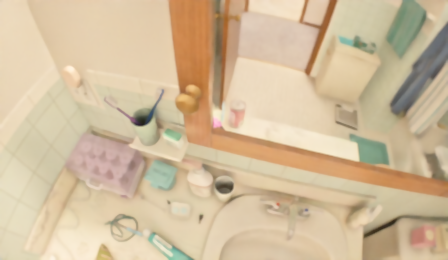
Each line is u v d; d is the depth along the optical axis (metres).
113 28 0.376
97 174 0.673
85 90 0.557
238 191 0.750
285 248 0.744
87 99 0.600
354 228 0.655
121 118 0.640
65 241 0.556
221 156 0.665
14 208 0.407
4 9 0.276
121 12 0.344
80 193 0.675
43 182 0.534
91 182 0.668
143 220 0.653
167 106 0.532
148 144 0.557
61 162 0.615
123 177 0.616
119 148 0.720
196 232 0.649
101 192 0.691
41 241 0.500
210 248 0.609
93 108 0.639
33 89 0.445
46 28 0.400
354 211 0.718
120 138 0.729
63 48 0.448
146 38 0.384
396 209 0.710
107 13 0.349
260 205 0.709
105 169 0.635
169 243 0.599
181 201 0.710
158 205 0.692
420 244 0.604
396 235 0.714
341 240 0.637
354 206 0.718
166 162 0.777
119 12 0.344
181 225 0.658
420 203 0.633
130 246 0.593
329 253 0.613
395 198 0.638
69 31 0.399
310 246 0.685
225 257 0.687
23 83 0.410
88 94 0.577
